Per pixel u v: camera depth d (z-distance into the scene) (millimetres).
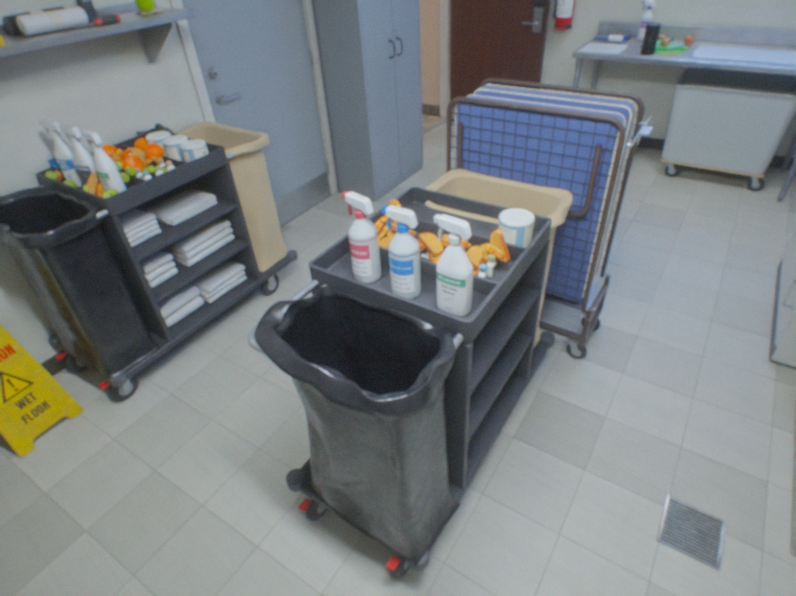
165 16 2212
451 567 1720
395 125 3842
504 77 4727
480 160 2143
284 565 1753
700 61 3400
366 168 3793
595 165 1849
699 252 3159
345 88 3496
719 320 2646
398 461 1283
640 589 1635
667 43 3627
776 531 1761
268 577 1723
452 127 5207
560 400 2274
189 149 2261
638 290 2883
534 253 1586
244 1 2858
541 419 2195
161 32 2346
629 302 2802
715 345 2501
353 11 3140
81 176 2109
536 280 1808
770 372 2343
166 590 1706
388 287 1502
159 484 2033
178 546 1826
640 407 2220
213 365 2567
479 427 1936
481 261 1562
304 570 1736
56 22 1954
